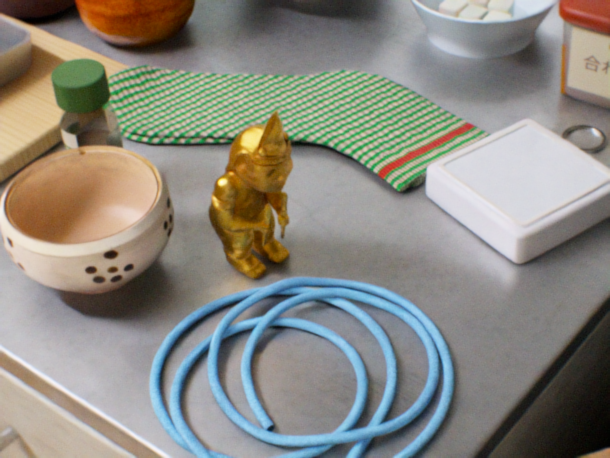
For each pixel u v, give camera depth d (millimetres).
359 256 704
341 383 627
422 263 696
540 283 678
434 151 767
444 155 763
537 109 810
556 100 817
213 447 599
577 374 681
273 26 914
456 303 669
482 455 597
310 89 831
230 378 635
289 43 894
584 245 701
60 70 719
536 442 669
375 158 766
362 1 936
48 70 853
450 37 853
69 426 660
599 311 665
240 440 601
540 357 634
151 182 703
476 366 631
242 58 881
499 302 668
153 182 699
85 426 650
